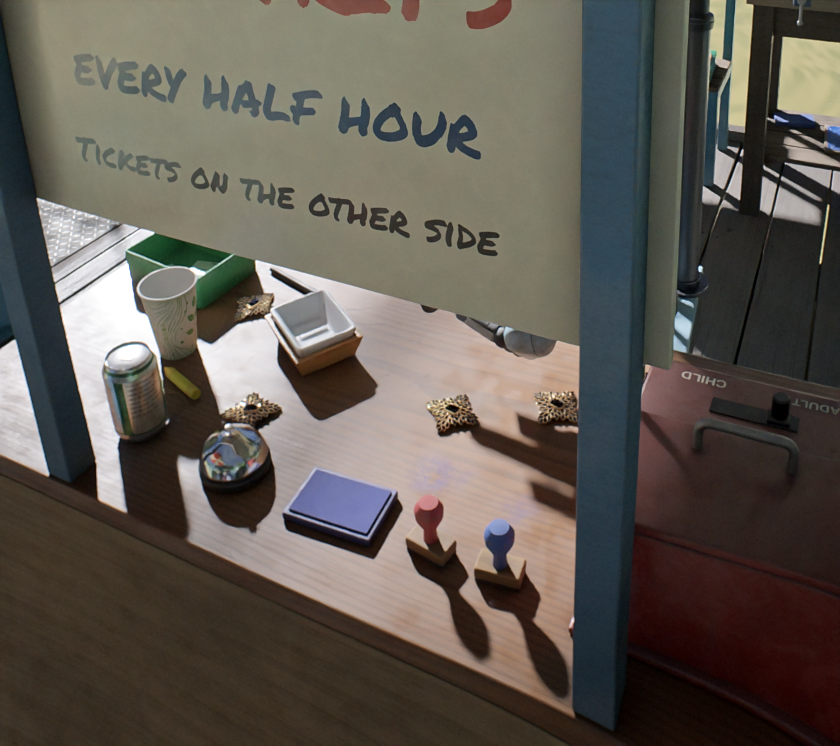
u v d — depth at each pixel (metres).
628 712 0.716
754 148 3.019
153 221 0.818
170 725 0.980
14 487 0.996
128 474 0.967
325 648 0.829
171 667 0.956
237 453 0.951
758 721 0.713
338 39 0.670
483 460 0.994
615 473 0.624
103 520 0.934
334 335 1.141
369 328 1.232
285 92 0.707
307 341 1.170
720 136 3.596
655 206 0.597
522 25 0.600
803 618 0.678
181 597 0.912
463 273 0.682
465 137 0.646
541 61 0.602
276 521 0.908
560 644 0.771
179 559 0.893
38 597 1.037
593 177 0.564
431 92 0.648
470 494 0.946
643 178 0.571
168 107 0.767
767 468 0.776
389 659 0.792
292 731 0.888
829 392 1.088
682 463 0.786
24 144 0.865
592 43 0.538
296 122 0.711
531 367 1.148
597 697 0.699
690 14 1.398
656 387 0.902
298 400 1.092
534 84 0.609
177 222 0.804
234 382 1.124
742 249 2.893
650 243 0.606
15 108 0.851
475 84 0.630
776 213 3.116
